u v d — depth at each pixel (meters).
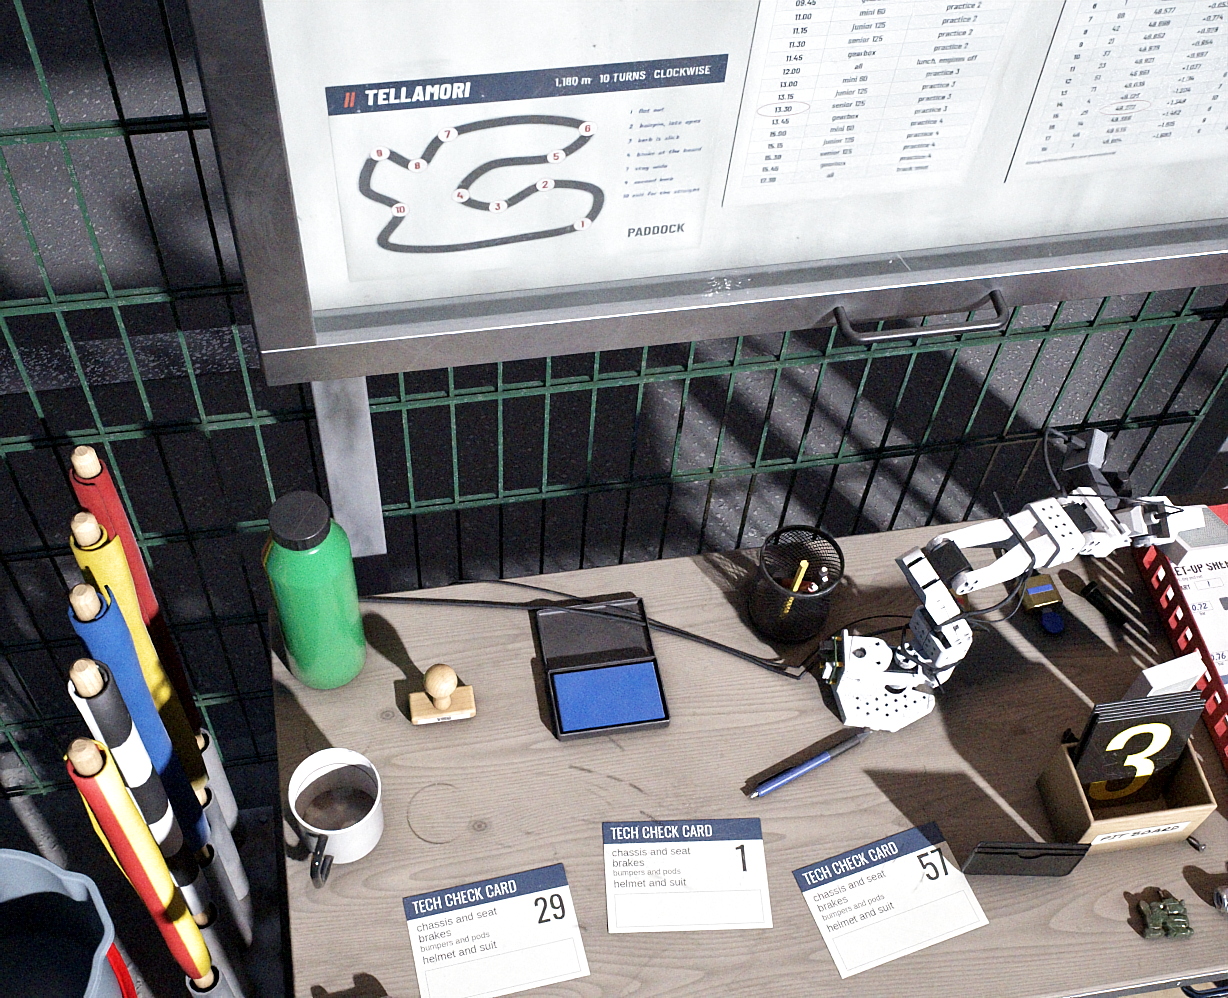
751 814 1.477
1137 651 1.593
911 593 1.620
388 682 1.538
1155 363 1.791
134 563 1.602
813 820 1.476
